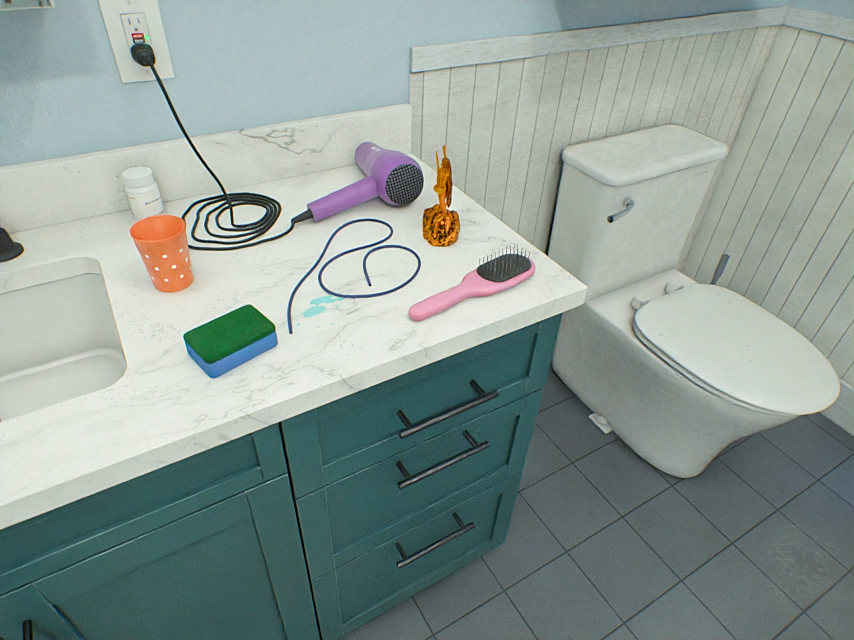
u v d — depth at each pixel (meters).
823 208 1.673
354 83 1.066
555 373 1.941
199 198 1.006
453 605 1.327
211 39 0.901
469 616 1.309
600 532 1.488
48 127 0.855
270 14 0.924
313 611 1.036
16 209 0.876
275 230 0.933
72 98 0.850
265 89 0.988
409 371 0.776
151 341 0.715
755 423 1.310
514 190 1.449
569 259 1.533
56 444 0.588
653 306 1.485
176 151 0.949
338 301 0.795
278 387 0.664
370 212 0.994
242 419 0.632
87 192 0.914
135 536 0.682
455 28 1.109
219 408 0.635
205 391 0.654
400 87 1.120
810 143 1.650
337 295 0.798
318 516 0.864
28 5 0.655
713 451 1.516
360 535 0.981
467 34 1.130
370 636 1.266
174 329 0.734
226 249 0.878
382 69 1.079
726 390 1.270
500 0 1.125
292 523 0.839
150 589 0.767
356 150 1.096
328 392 0.681
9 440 0.590
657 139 1.492
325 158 1.100
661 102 1.550
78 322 0.905
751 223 1.877
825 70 1.562
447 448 0.965
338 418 0.766
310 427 0.734
